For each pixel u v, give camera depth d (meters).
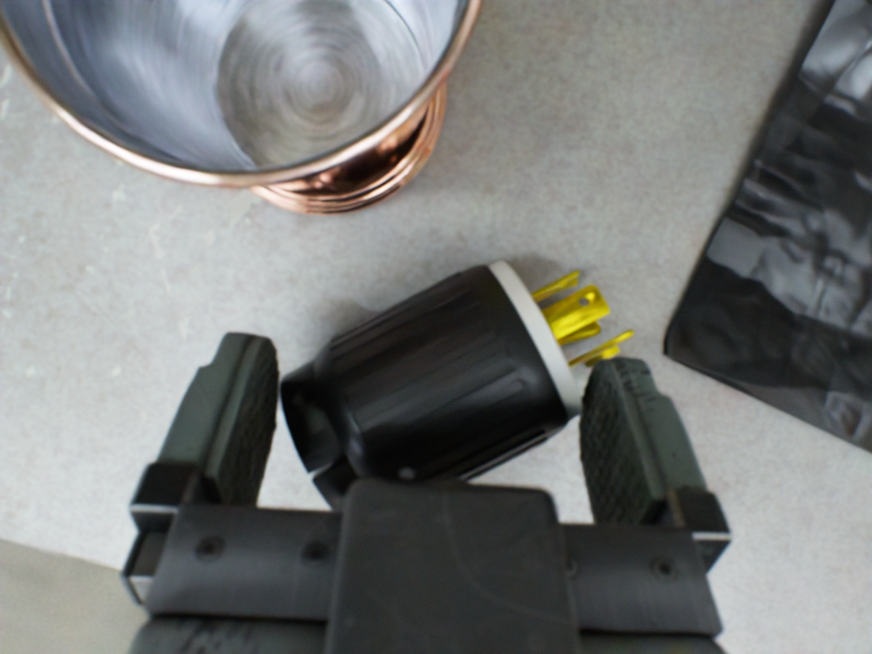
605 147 0.205
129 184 0.199
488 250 0.207
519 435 0.161
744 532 0.220
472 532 0.086
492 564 0.082
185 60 0.167
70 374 0.204
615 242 0.208
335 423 0.157
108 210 0.200
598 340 0.211
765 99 0.206
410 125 0.137
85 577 1.089
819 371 0.212
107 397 0.206
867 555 0.223
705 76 0.204
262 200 0.202
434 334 0.159
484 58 0.201
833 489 0.220
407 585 0.079
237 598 0.097
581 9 0.200
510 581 0.081
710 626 0.100
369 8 0.187
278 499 0.211
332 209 0.195
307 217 0.203
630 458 0.141
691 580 0.106
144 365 0.205
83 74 0.112
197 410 0.133
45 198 0.199
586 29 0.201
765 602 0.223
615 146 0.205
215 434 0.130
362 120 0.190
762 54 0.204
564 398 0.161
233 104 0.188
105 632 1.100
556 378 0.158
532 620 0.077
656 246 0.209
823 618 0.225
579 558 0.108
